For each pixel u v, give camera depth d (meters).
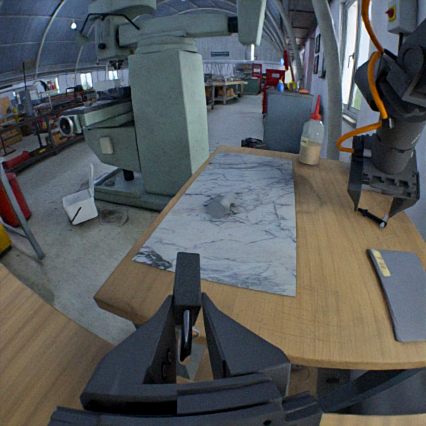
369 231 0.324
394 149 0.217
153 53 1.201
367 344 0.172
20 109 3.849
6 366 0.109
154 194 1.824
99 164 2.717
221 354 0.070
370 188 0.444
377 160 0.253
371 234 0.318
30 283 1.097
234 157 0.588
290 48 6.139
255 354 0.067
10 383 0.099
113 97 1.562
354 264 0.266
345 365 0.167
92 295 1.087
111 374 0.056
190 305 0.116
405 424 0.076
